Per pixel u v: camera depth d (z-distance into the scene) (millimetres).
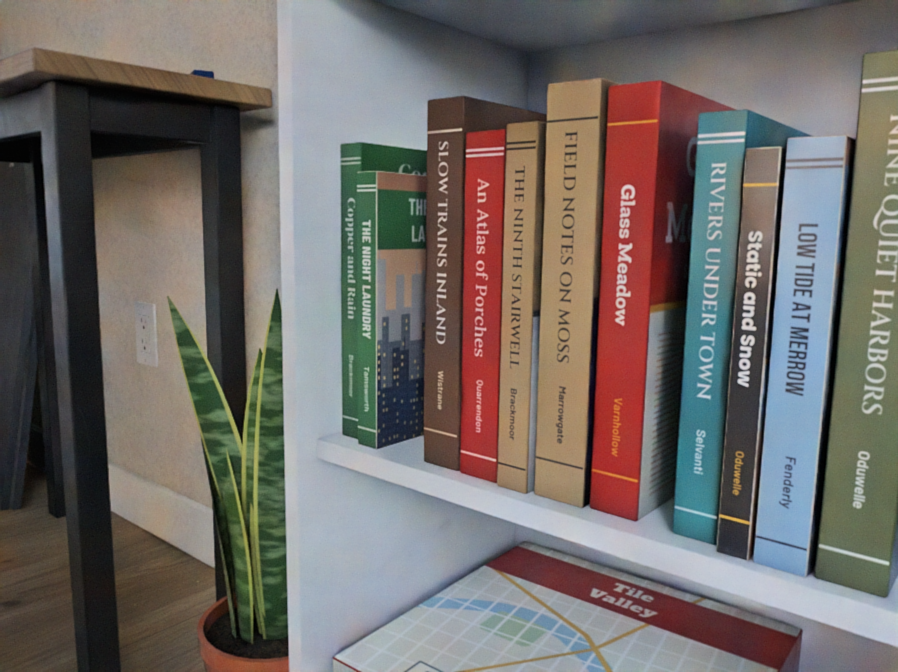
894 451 319
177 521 1298
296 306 535
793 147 331
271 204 1052
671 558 382
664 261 401
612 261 403
